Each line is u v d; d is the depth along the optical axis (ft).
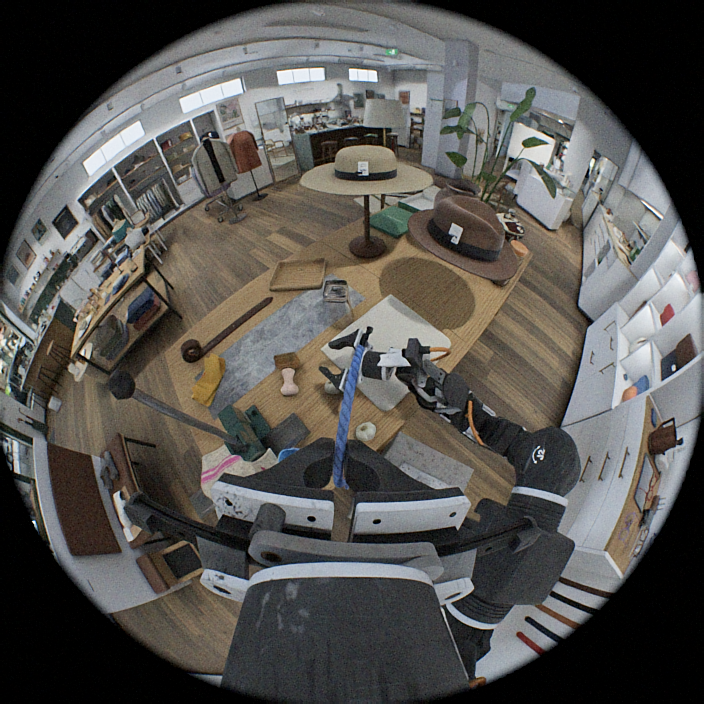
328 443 0.410
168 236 10.545
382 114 3.339
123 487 2.582
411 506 0.199
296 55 5.429
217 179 7.029
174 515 0.169
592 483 1.670
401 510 0.194
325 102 12.102
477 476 3.808
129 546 1.977
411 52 5.071
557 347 4.977
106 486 2.349
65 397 5.394
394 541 0.186
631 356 2.174
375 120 3.533
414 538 0.189
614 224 4.326
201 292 7.045
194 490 3.952
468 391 1.275
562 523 1.686
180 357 2.142
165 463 4.242
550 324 5.368
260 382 1.935
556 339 5.104
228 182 7.477
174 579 2.005
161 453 4.369
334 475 0.422
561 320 5.408
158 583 1.618
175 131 7.313
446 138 8.555
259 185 11.083
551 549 0.368
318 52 5.446
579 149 4.345
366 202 2.084
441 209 1.339
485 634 0.260
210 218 10.441
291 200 9.922
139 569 1.684
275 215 9.197
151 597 1.263
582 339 4.997
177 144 8.285
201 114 7.014
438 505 0.199
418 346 1.089
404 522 0.197
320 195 9.887
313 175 1.882
